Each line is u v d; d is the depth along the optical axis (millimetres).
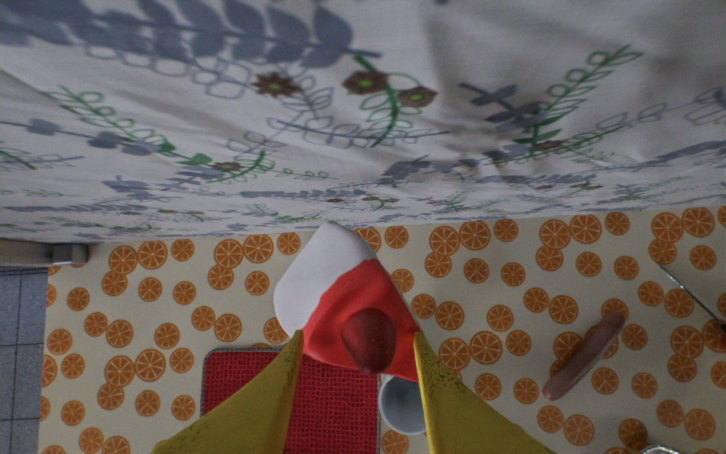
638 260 478
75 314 494
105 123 143
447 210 393
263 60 108
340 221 428
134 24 90
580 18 97
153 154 179
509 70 121
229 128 154
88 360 485
